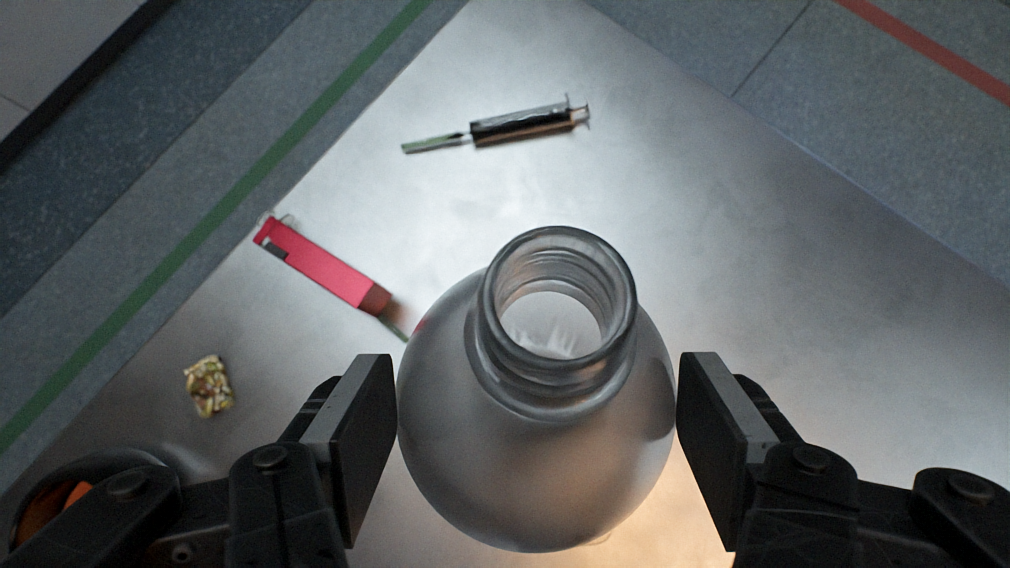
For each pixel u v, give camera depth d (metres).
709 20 1.541
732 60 1.511
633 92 0.535
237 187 1.540
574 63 0.547
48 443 1.429
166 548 0.080
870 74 1.473
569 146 0.529
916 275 0.480
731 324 0.483
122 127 1.608
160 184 1.560
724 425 0.099
